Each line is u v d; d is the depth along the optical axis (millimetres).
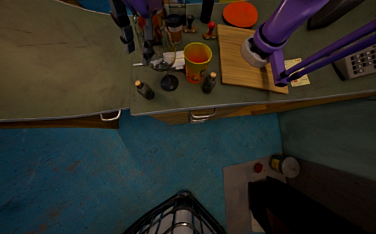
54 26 382
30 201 1106
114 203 1116
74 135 1202
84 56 372
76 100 347
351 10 437
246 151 1283
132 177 1178
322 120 870
